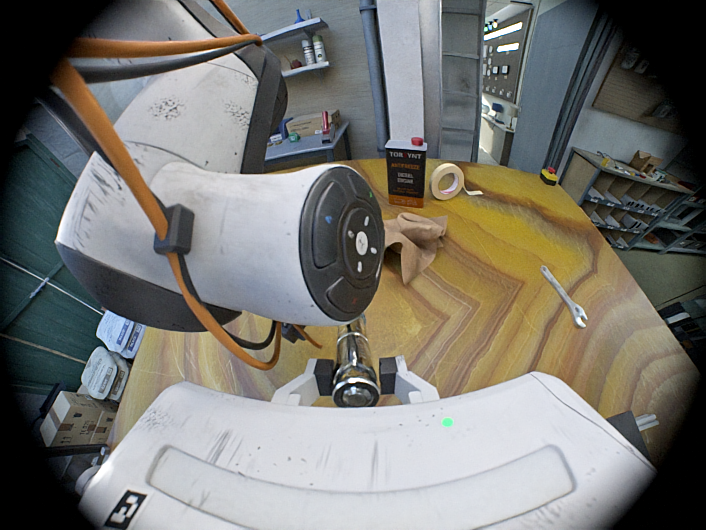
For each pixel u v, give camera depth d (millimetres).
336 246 76
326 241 72
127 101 887
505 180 682
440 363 344
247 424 60
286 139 1266
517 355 314
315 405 327
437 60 513
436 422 59
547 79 891
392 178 554
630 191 809
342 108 1260
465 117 1142
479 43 599
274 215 65
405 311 419
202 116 58
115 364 809
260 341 417
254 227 64
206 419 57
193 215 52
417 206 601
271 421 63
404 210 608
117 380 792
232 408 66
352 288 86
